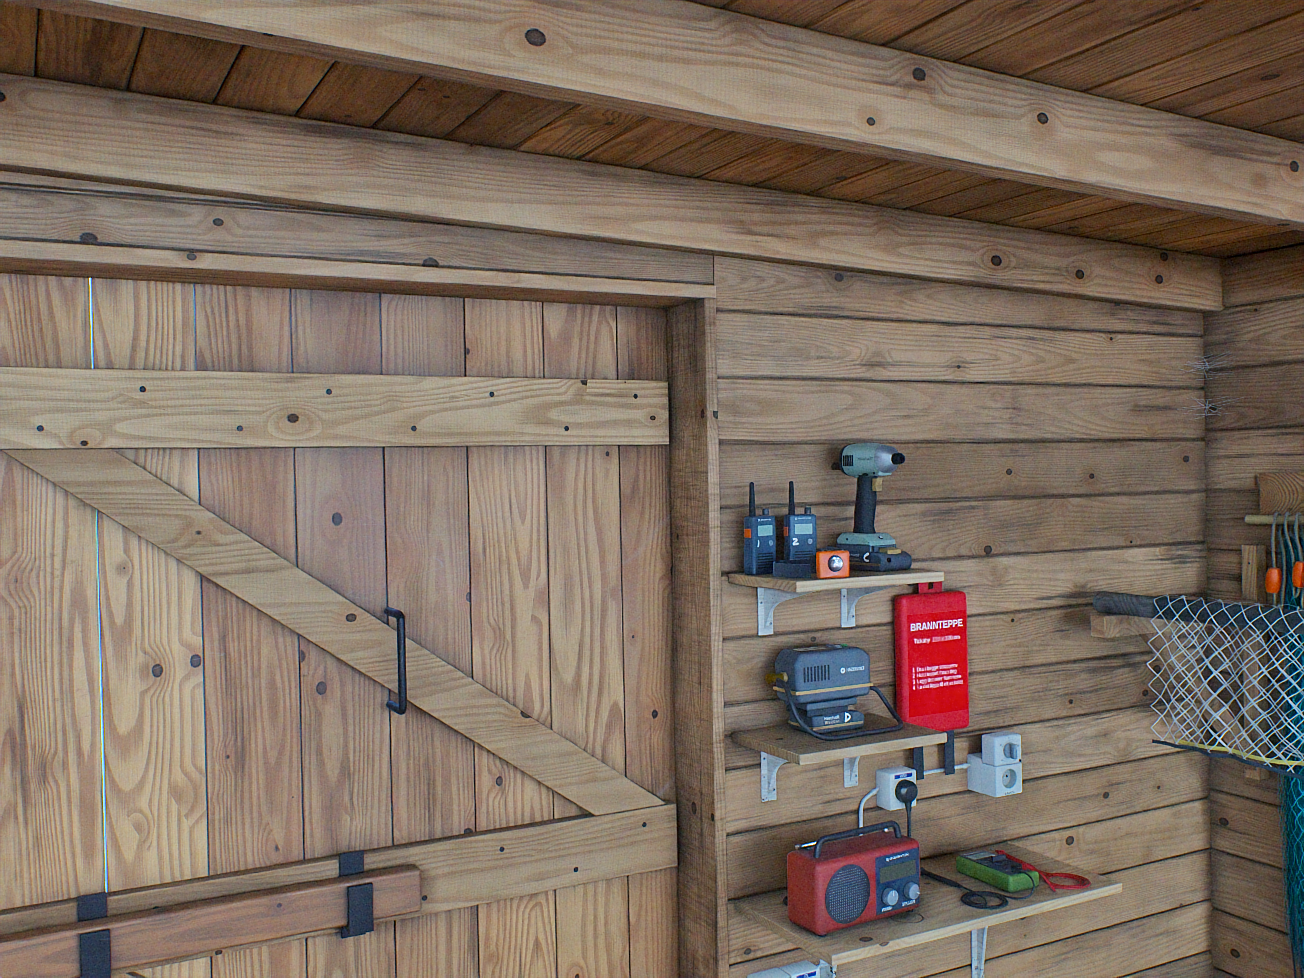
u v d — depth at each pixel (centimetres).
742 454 223.2
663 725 231.8
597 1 131.3
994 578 252.3
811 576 211.7
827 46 145.7
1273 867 270.8
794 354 228.6
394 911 199.4
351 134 184.3
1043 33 145.6
